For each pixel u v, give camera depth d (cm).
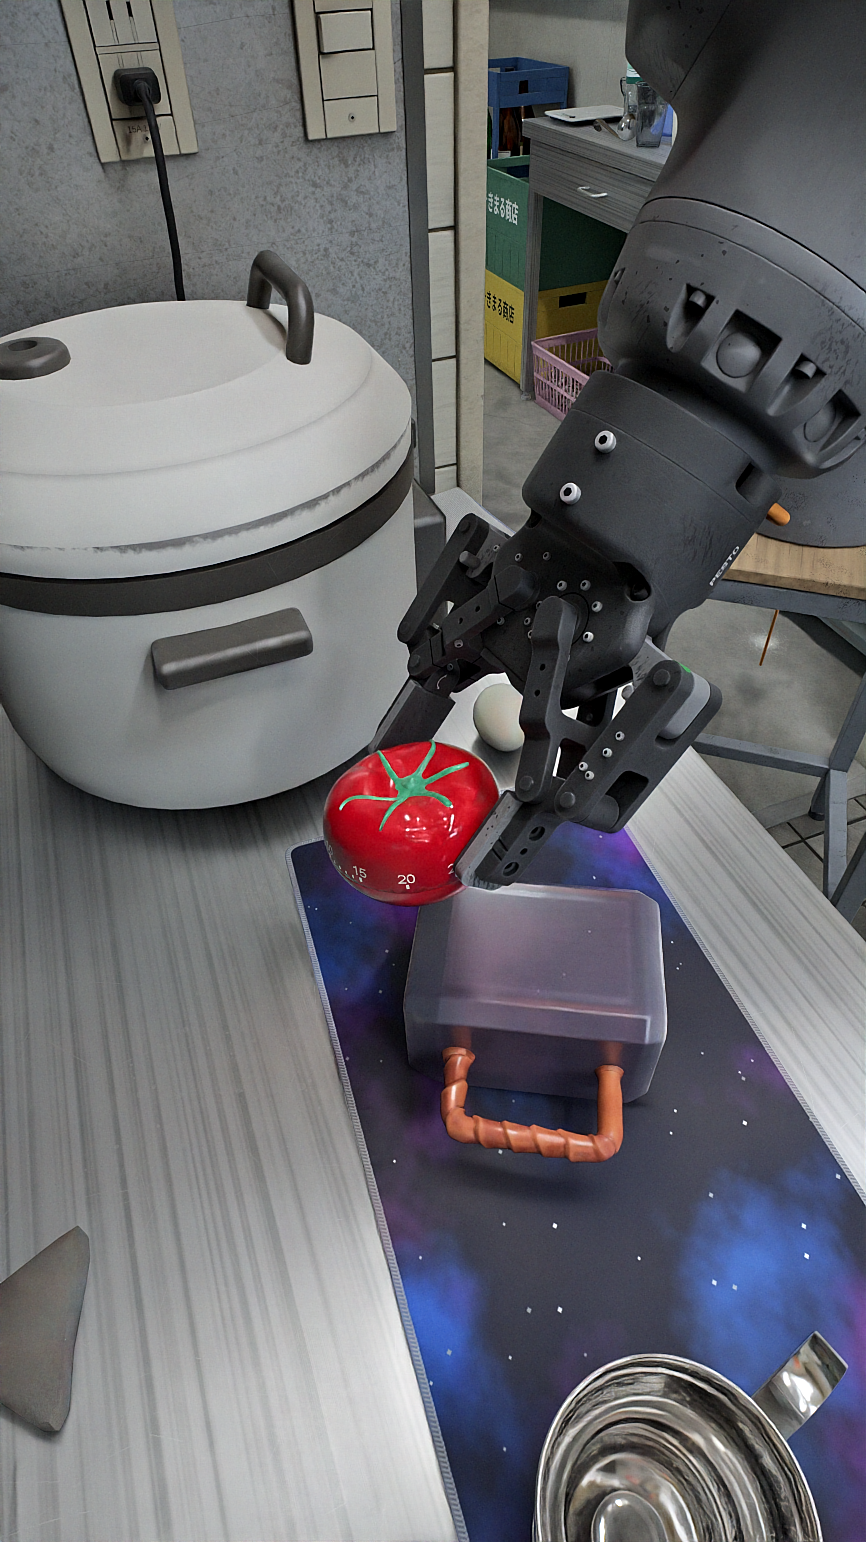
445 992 37.2
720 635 199.8
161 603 42.0
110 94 56.7
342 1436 32.6
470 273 72.8
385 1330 35.0
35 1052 44.3
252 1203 38.7
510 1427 32.4
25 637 44.7
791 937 47.8
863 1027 43.8
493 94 287.6
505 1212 37.8
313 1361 34.3
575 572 29.2
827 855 136.0
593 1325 34.7
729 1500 24.6
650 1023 36.1
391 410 47.2
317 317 53.1
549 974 37.6
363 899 50.2
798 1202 37.7
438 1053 39.1
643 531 25.9
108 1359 34.6
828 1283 35.4
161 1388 33.9
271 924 49.5
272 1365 34.3
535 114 321.4
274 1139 40.7
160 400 41.9
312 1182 39.3
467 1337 34.5
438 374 78.4
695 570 26.9
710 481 25.4
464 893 40.9
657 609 27.1
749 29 22.0
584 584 28.5
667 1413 24.7
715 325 23.4
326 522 43.6
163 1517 31.1
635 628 27.0
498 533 34.3
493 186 285.2
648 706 25.5
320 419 43.0
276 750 51.0
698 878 50.9
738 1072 42.0
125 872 52.6
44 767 59.5
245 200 64.1
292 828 54.7
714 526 26.2
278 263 47.4
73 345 48.0
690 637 199.6
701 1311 34.9
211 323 49.9
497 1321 34.9
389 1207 38.1
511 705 56.8
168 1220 38.3
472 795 30.9
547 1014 36.5
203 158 61.4
